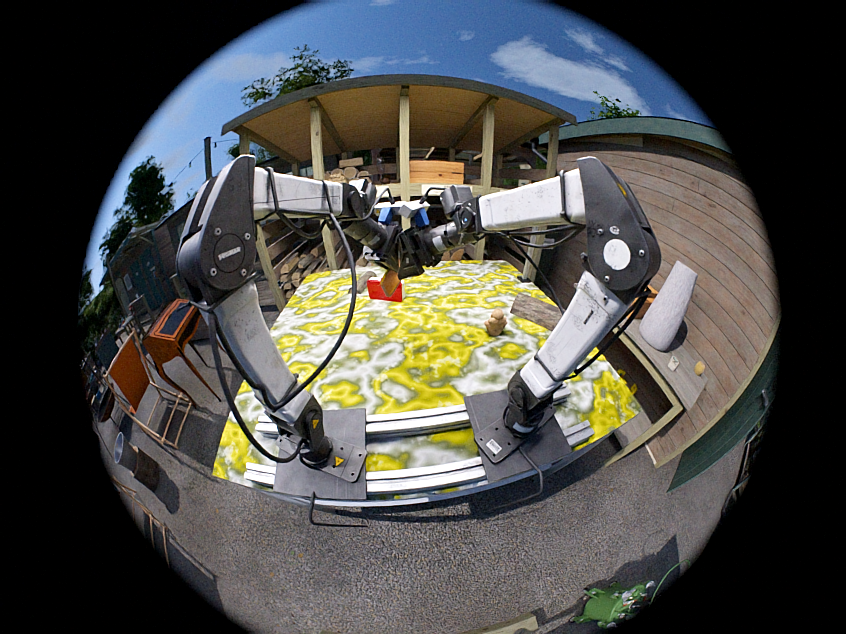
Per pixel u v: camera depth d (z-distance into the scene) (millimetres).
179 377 1340
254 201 134
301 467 308
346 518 814
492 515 849
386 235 443
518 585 473
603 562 405
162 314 843
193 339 1797
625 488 763
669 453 685
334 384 528
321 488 284
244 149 590
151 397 964
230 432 364
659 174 570
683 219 536
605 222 125
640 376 1116
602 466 950
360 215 335
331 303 849
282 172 2662
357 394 508
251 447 351
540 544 657
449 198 369
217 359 115
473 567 611
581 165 119
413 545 726
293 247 3491
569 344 222
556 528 713
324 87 459
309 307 828
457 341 668
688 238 547
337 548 659
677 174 416
